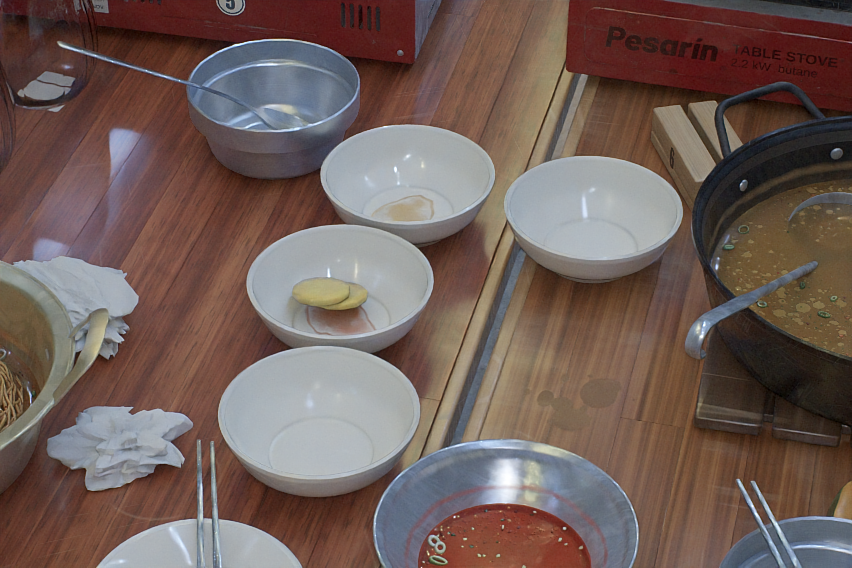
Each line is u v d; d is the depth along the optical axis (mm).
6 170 1562
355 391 1334
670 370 1381
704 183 1392
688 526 1266
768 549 1190
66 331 1298
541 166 1493
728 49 1596
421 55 1691
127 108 1628
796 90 1470
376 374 1326
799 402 1312
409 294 1414
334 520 1270
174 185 1547
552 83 1658
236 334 1410
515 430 1334
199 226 1507
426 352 1395
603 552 1225
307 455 1307
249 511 1276
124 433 1293
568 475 1260
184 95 1643
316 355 1334
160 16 1683
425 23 1673
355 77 1555
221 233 1500
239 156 1525
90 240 1493
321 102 1599
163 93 1646
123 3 1683
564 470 1261
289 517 1272
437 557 1231
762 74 1601
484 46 1702
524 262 1475
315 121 1602
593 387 1367
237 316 1425
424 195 1528
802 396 1305
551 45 1703
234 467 1307
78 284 1397
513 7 1751
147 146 1587
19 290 1335
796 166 1458
